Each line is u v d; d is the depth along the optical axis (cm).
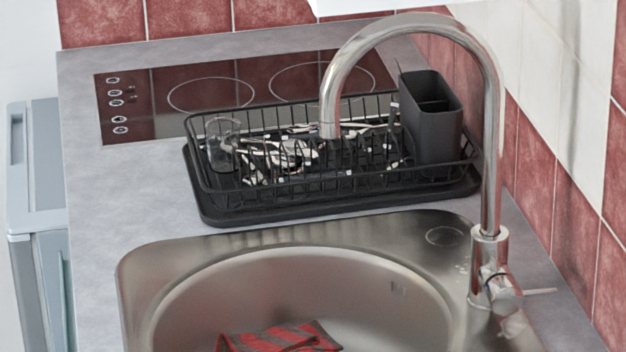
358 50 163.8
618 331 169.0
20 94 263.1
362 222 202.6
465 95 225.7
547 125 186.7
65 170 219.6
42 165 236.3
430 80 216.2
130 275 192.4
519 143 200.0
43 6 255.9
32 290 221.7
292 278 199.4
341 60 164.4
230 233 200.9
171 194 211.9
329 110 167.0
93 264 195.4
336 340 201.4
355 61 164.7
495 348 174.9
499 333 177.7
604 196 168.6
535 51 188.1
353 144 217.3
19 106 256.8
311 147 210.2
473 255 179.6
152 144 226.3
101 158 222.7
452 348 175.4
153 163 220.7
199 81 245.5
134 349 177.3
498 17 202.9
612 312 170.3
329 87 165.8
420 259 193.5
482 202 176.7
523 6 190.8
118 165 220.5
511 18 196.8
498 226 178.1
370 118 228.1
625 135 159.5
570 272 184.3
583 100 171.9
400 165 216.6
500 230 181.4
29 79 262.0
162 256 196.4
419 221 202.3
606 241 169.6
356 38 163.8
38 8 255.9
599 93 166.2
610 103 163.0
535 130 192.1
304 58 252.5
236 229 202.4
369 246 196.8
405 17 163.3
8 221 218.7
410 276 191.1
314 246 197.7
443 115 202.7
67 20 257.2
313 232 200.6
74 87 246.1
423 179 212.5
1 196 272.2
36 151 240.8
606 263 170.5
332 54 253.6
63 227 217.8
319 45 258.3
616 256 166.8
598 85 166.3
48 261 219.8
